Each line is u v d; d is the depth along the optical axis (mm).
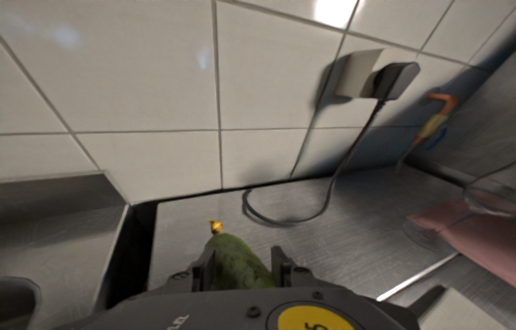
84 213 223
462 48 271
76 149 181
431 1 200
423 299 160
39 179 178
